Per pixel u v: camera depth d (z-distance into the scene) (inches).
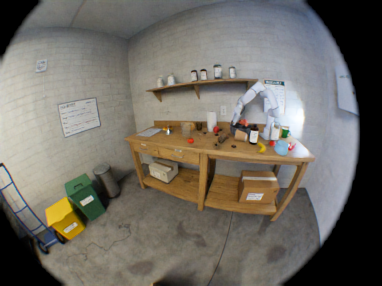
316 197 15.70
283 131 30.18
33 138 22.89
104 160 60.66
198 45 43.93
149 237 31.86
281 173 39.28
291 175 35.58
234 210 35.51
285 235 15.00
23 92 14.76
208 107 52.41
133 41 61.02
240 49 35.22
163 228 36.33
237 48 35.72
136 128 84.10
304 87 23.30
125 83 70.33
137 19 42.23
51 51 21.82
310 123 25.25
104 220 37.33
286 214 23.94
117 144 69.29
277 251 10.88
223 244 24.99
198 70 48.71
